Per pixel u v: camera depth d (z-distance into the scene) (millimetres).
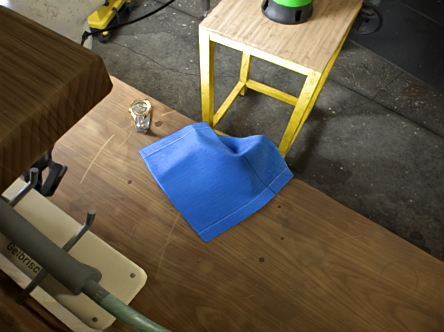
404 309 596
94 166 720
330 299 606
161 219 671
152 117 775
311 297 608
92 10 436
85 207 680
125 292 349
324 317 592
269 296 608
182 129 755
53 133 105
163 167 713
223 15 1020
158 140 744
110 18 1958
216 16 1018
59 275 296
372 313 594
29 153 101
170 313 594
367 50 2032
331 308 599
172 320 589
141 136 753
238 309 598
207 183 697
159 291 611
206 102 1371
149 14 462
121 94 803
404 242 652
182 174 708
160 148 736
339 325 586
